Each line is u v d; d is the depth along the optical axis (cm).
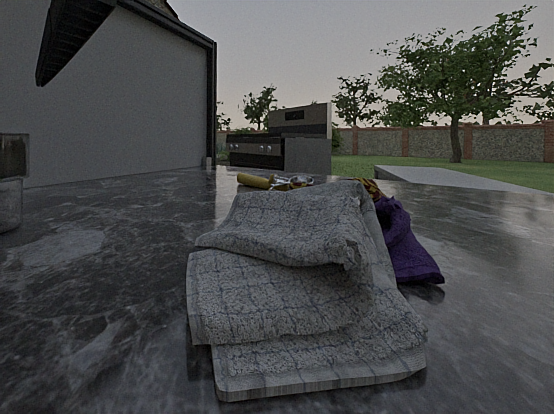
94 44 74.0
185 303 18.3
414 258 22.3
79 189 59.2
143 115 89.1
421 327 14.1
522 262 25.0
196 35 108.9
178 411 11.0
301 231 20.3
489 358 13.8
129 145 84.3
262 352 13.5
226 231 23.4
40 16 62.4
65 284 20.5
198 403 11.3
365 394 11.8
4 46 56.6
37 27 61.9
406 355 13.1
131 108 84.9
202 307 15.0
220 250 21.3
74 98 69.4
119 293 19.4
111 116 78.7
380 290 16.6
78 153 70.4
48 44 19.9
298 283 16.9
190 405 11.2
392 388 12.1
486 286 20.8
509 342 15.0
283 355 13.4
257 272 18.2
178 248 27.5
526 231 33.8
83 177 71.6
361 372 12.4
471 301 18.8
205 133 119.6
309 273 17.7
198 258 20.5
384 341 13.9
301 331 14.3
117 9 80.2
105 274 22.1
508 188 76.6
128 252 26.4
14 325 16.0
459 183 85.2
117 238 30.1
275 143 175.6
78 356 13.7
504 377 12.7
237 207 27.5
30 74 60.8
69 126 68.3
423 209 44.3
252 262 19.3
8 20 57.2
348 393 11.8
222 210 42.6
